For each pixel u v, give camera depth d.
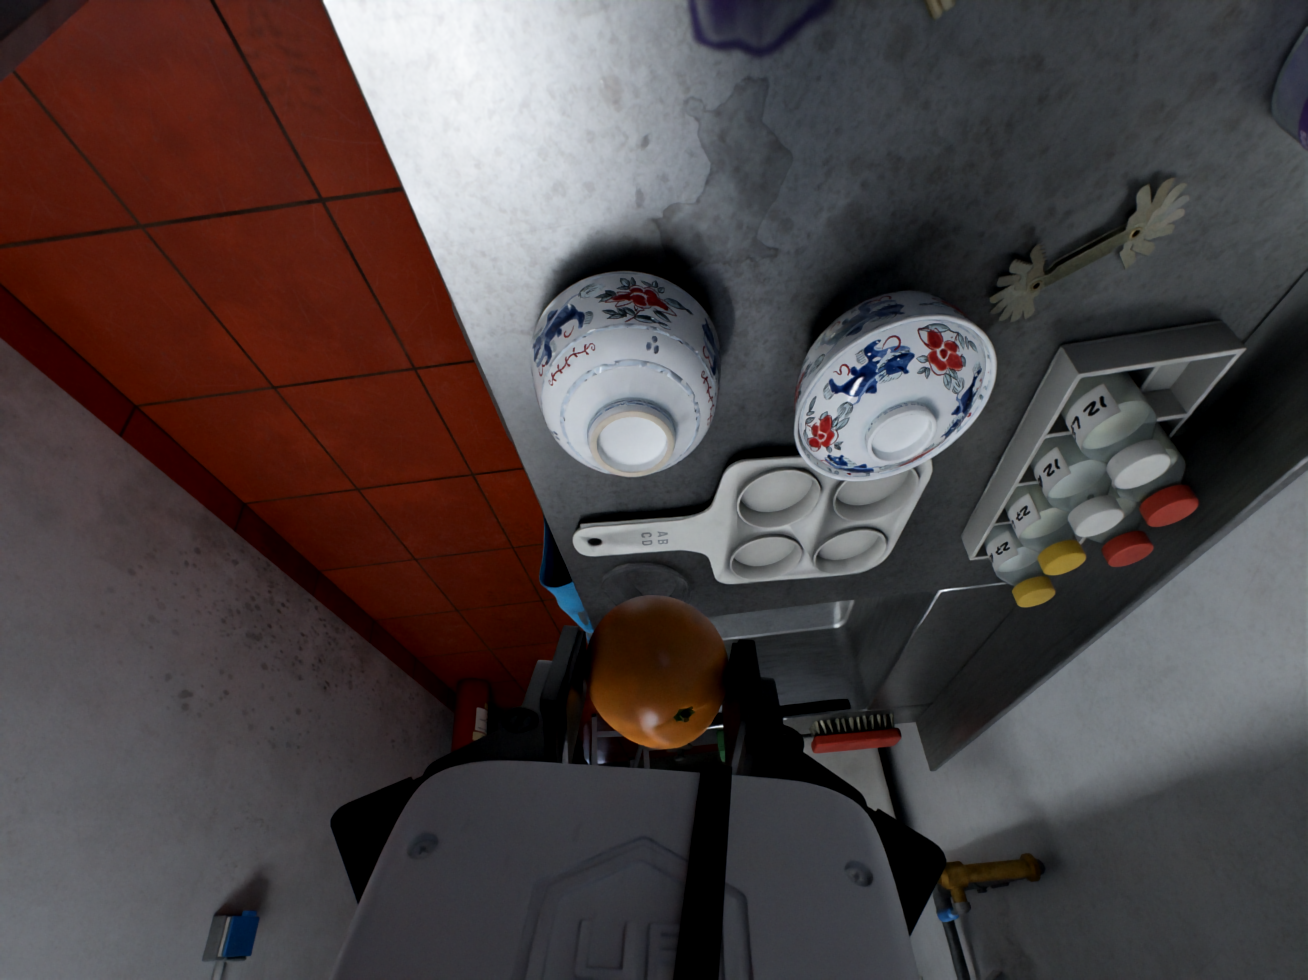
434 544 1.825
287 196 0.983
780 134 0.278
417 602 2.106
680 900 0.100
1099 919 0.655
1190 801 0.512
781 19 0.243
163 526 1.343
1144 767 0.561
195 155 0.925
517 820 0.110
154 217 0.994
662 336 0.299
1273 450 0.394
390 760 2.192
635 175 0.288
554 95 0.258
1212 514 0.444
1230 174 0.310
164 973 1.225
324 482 1.558
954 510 0.546
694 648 0.172
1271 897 0.446
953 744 0.956
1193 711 0.498
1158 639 0.526
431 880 0.100
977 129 0.283
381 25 0.235
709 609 0.670
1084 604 0.600
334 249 1.061
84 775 1.113
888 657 0.886
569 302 0.306
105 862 1.133
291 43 0.823
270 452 1.455
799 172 0.292
